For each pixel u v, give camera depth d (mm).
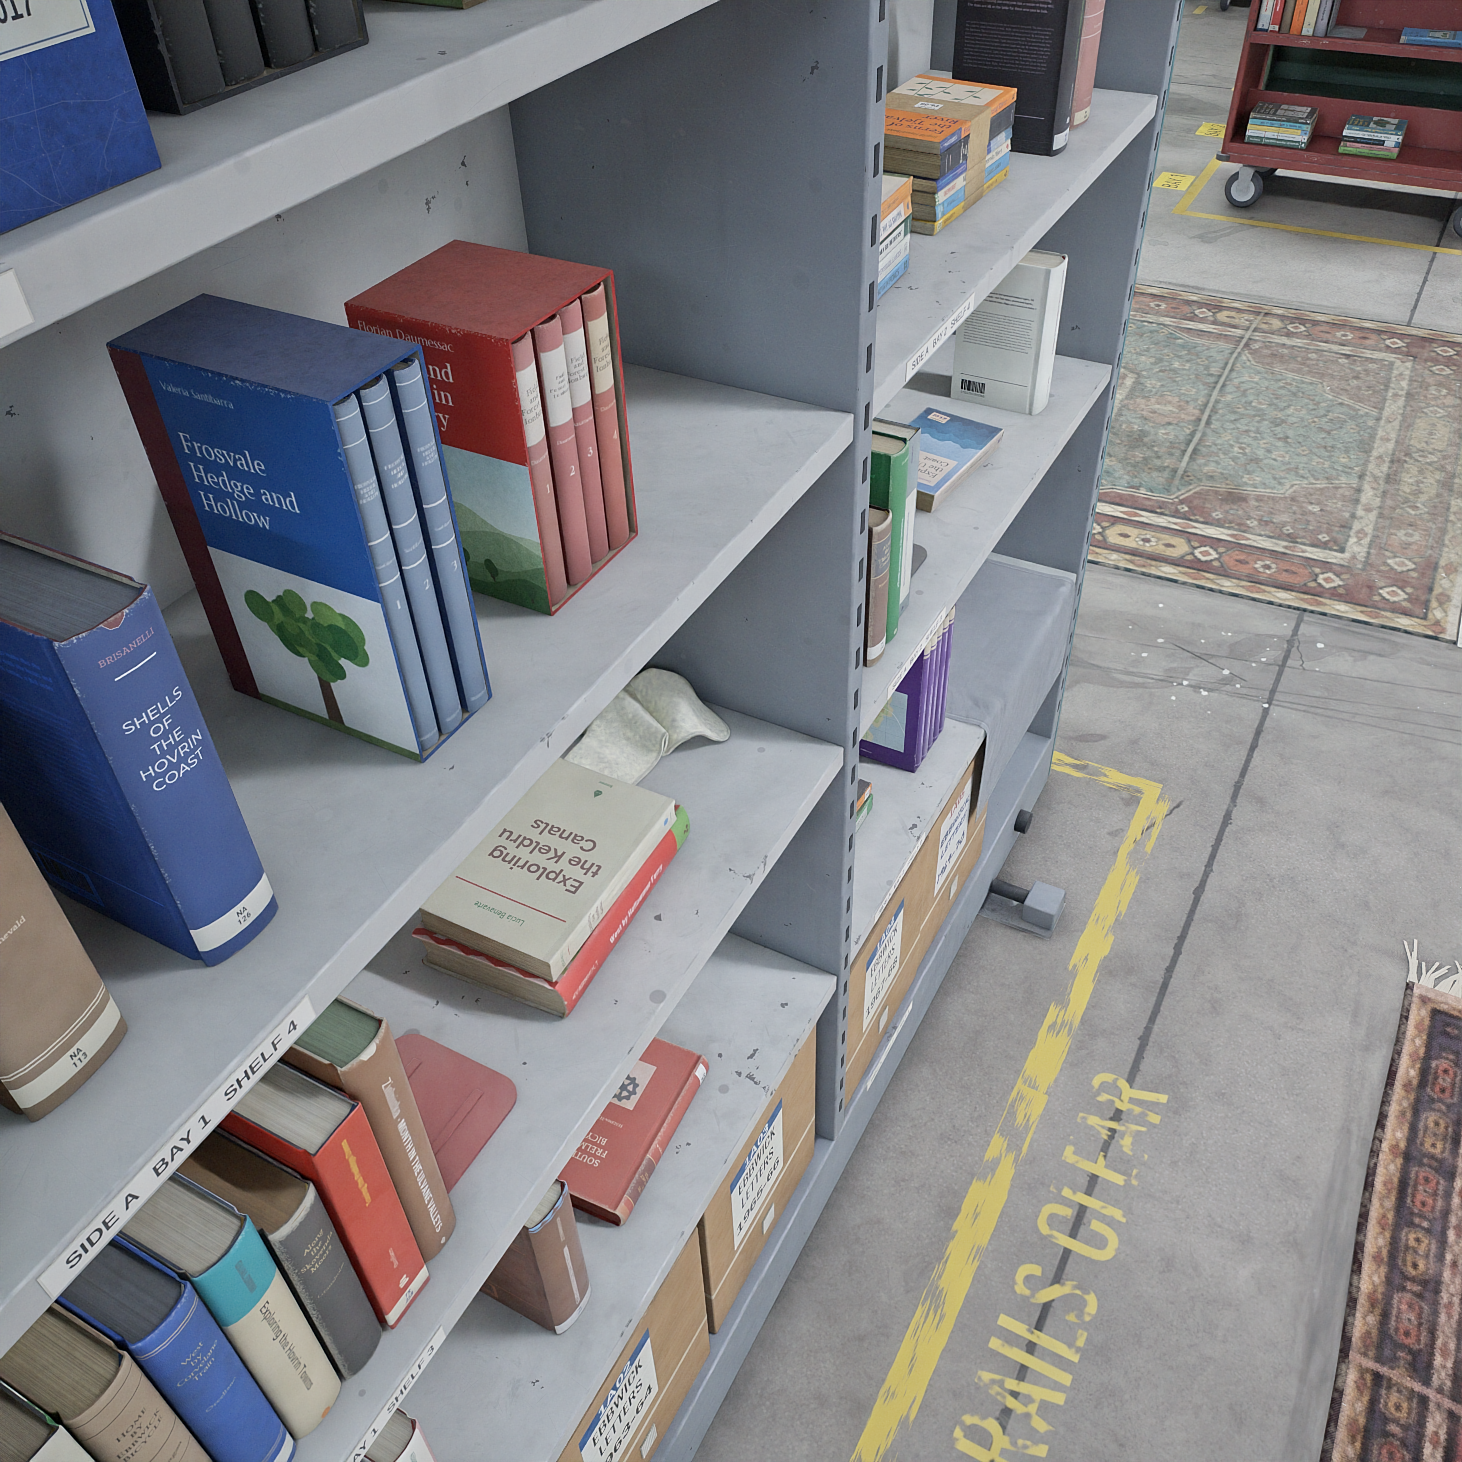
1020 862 2311
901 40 1636
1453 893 2224
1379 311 3909
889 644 1401
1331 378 3600
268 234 859
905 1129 1926
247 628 754
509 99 574
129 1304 669
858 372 1020
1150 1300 1725
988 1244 1790
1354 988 2086
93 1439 640
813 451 1001
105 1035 599
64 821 620
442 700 749
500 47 559
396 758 756
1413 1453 1573
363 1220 792
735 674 1296
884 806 1724
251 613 743
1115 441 3385
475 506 824
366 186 923
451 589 721
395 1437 950
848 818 1355
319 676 748
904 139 1267
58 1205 553
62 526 789
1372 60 4775
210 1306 698
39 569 557
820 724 1280
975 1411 1629
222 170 454
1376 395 3520
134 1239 696
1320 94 4782
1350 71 4827
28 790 618
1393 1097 1934
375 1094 773
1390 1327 1685
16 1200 555
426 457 668
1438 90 4736
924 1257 1779
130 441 813
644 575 885
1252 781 2442
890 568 1333
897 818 1707
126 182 440
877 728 1750
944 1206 1833
